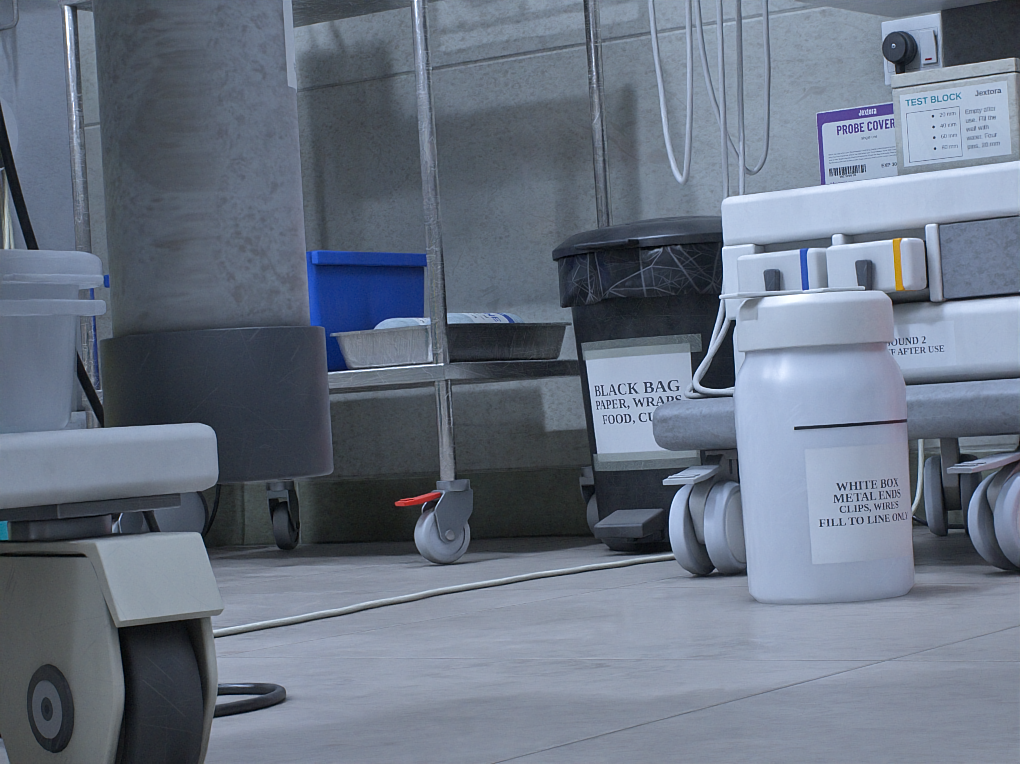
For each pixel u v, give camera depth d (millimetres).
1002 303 2466
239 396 1207
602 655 1826
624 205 3511
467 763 1300
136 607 1071
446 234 3689
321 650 2012
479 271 3657
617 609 2237
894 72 3235
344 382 3143
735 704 1481
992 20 2727
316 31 3821
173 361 1206
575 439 3567
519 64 3607
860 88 3297
